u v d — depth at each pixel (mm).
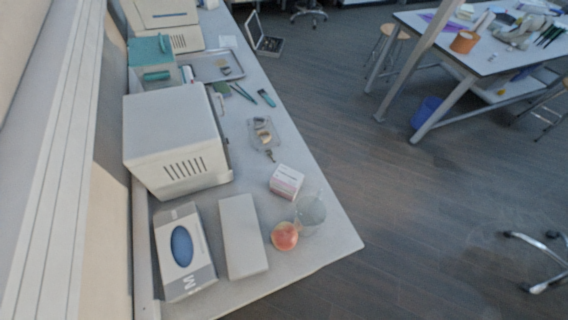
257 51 2721
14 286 233
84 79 505
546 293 1400
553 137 2257
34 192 290
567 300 1385
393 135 2109
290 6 3659
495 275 1440
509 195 1809
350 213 1617
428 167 1916
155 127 585
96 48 626
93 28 643
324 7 3736
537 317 1319
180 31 1119
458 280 1406
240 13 3375
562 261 1387
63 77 427
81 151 415
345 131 2093
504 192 1822
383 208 1659
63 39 487
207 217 709
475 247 1538
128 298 531
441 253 1497
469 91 2620
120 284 516
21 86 393
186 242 611
